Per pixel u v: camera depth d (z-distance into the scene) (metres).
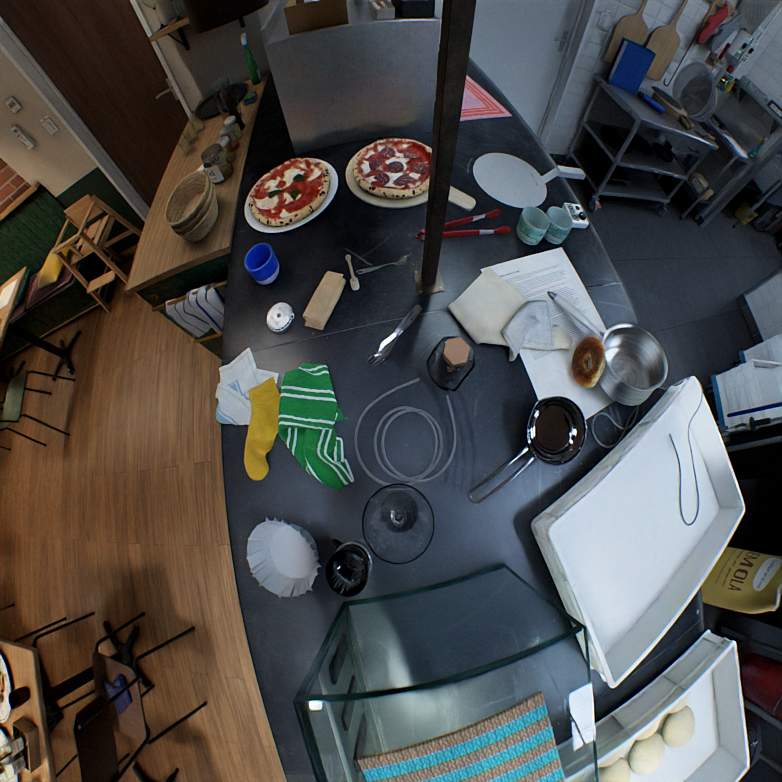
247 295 0.694
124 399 1.543
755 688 0.587
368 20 0.545
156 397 1.551
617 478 0.539
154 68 0.950
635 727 0.304
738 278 1.921
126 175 1.416
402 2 0.505
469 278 0.701
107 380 1.585
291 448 0.563
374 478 0.558
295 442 0.569
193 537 1.304
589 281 0.708
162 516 1.326
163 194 0.891
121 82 0.908
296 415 0.573
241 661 1.099
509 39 1.303
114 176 1.314
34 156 0.848
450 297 0.684
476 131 0.911
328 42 0.561
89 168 1.144
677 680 0.340
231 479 0.557
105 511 1.298
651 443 0.559
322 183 0.787
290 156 0.871
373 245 0.733
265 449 0.571
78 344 1.688
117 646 0.983
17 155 0.773
